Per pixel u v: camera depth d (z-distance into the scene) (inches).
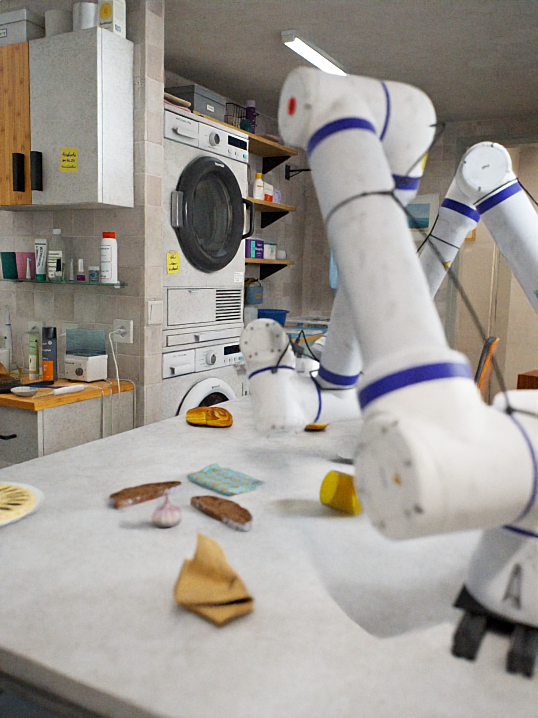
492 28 104.27
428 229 173.39
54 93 83.99
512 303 238.23
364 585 40.31
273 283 177.87
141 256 88.17
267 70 129.22
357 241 36.22
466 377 32.64
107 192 83.37
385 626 35.67
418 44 112.39
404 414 31.40
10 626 34.64
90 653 32.42
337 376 51.80
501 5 95.40
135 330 89.97
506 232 62.70
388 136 42.12
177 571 41.49
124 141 85.31
